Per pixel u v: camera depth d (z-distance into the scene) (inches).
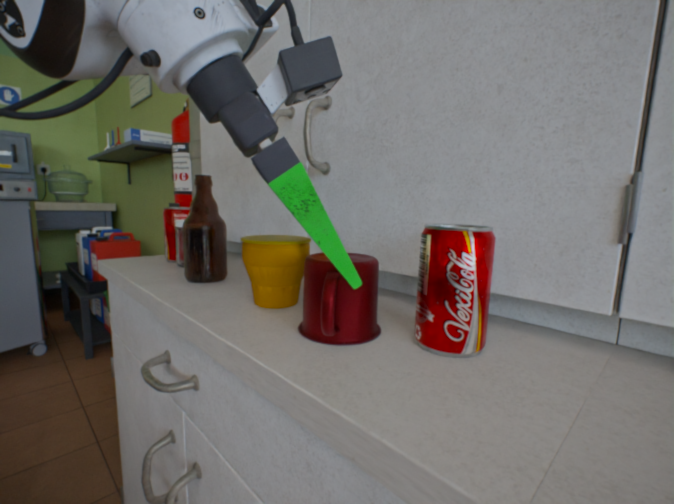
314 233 11.35
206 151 33.48
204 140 33.58
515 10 13.39
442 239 11.79
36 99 13.08
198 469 17.85
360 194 19.88
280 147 10.14
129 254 81.47
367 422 8.49
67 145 122.72
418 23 16.36
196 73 10.56
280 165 10.25
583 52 12.01
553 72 12.68
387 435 8.03
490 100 14.34
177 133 57.92
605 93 11.68
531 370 11.50
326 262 12.93
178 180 59.13
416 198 17.27
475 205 15.17
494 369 11.49
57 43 10.44
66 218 104.12
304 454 11.12
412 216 17.52
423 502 7.18
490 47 14.16
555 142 12.83
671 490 6.67
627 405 9.57
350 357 12.08
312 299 13.37
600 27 11.62
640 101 11.07
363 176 19.60
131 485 30.42
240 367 12.48
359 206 20.02
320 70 11.09
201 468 17.81
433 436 8.04
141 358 24.33
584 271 12.54
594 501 6.36
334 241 11.68
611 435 8.26
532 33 13.05
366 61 18.74
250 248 16.57
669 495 6.55
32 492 41.45
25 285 73.14
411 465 7.32
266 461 12.92
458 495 6.57
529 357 12.51
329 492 10.36
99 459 46.98
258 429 13.14
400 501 8.40
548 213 13.19
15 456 47.08
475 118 14.85
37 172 116.68
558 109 12.67
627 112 11.32
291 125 23.82
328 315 11.83
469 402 9.49
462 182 15.50
